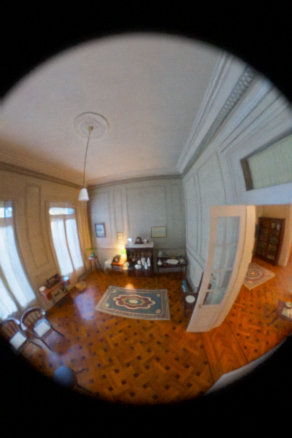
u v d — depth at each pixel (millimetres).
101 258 3763
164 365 432
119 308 1783
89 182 3411
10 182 774
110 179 3366
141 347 807
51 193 1983
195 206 2284
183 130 1251
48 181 1831
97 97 545
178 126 1168
